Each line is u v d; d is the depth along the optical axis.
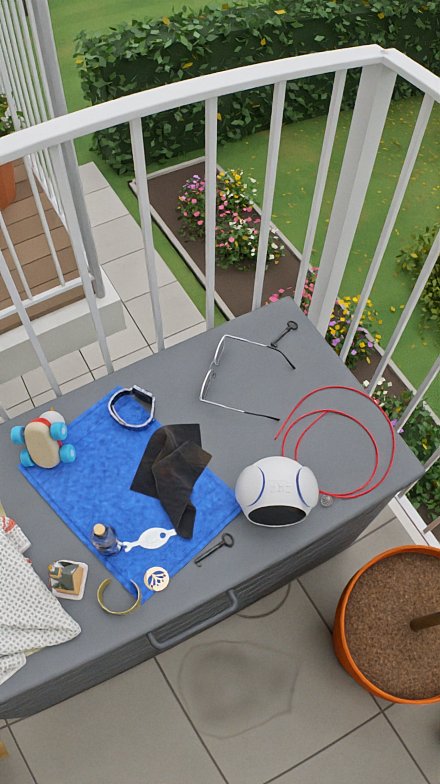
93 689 1.219
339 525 0.896
